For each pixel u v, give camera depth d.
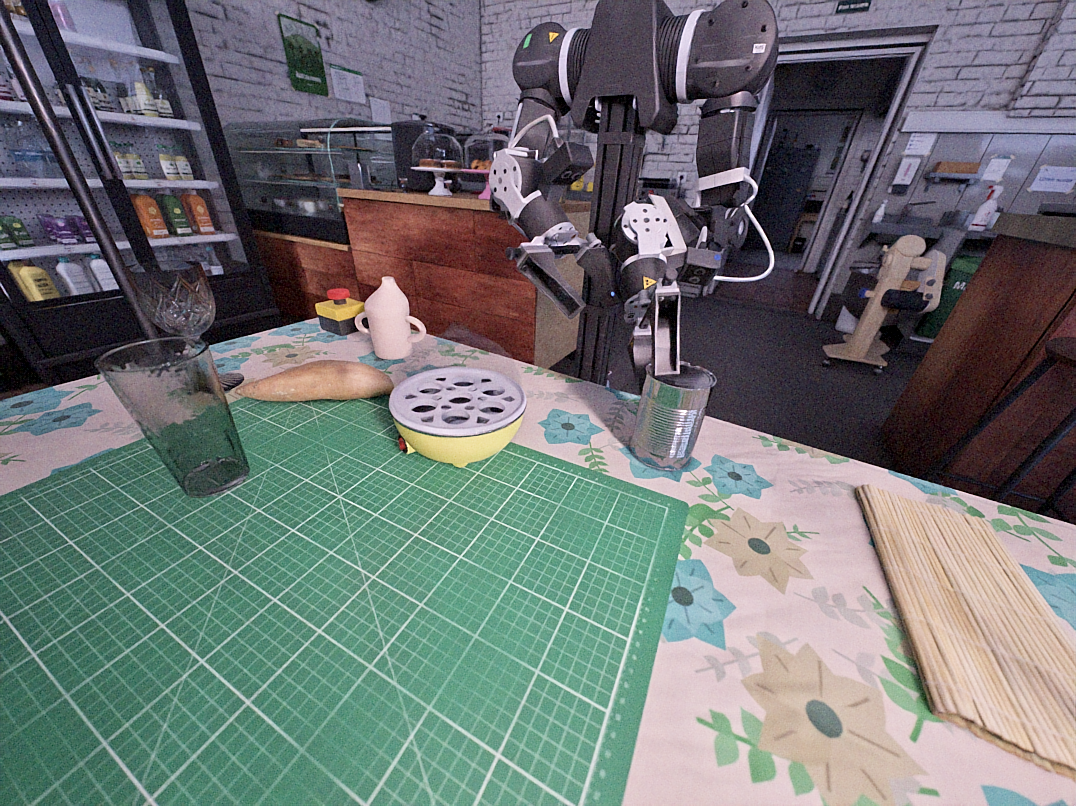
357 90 3.193
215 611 0.281
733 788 0.212
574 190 3.842
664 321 0.416
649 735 0.232
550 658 0.265
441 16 3.647
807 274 5.771
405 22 3.373
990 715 0.240
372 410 0.529
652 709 0.243
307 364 0.528
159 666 0.248
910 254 2.233
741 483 0.438
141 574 0.302
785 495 0.424
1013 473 0.927
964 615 0.301
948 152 2.818
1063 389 1.091
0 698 0.227
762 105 3.441
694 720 0.239
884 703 0.252
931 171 2.901
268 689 0.240
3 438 0.441
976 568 0.338
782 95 5.241
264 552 0.326
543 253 0.441
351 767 0.211
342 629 0.275
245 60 2.529
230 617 0.277
